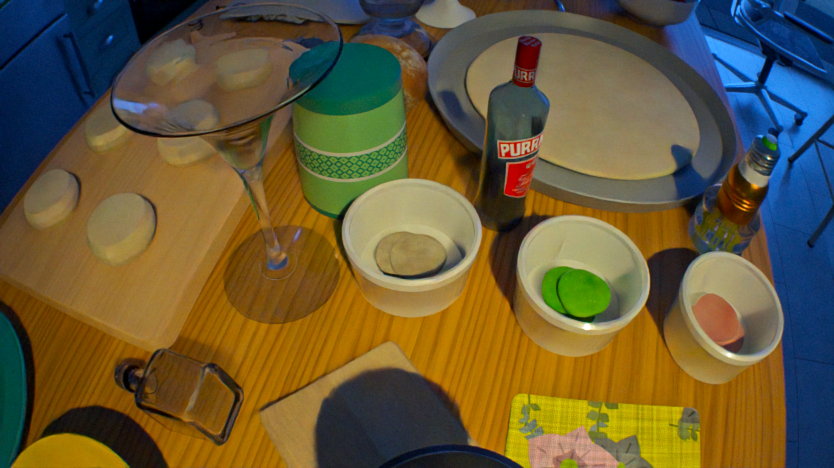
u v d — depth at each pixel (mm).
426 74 476
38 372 296
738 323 323
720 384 311
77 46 1338
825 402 1165
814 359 1269
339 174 362
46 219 346
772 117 1973
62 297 318
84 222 366
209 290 354
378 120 339
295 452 279
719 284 345
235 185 394
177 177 400
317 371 319
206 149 401
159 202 381
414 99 469
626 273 338
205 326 335
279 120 446
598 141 452
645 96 507
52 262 338
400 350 326
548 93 497
